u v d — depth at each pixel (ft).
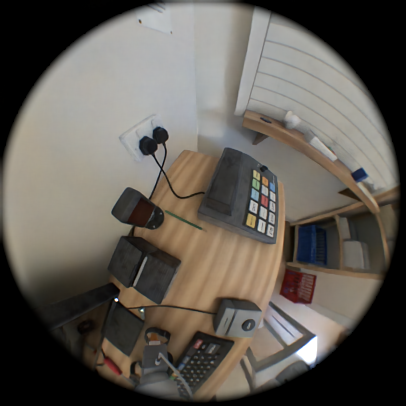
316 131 0.646
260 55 0.324
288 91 0.507
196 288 0.703
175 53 0.389
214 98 1.070
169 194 1.143
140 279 0.521
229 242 0.896
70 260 0.320
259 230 0.706
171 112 0.892
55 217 0.239
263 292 0.635
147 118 0.631
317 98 0.366
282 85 0.489
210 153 2.217
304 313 1.365
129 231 0.990
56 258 0.223
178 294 0.672
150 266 0.572
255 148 1.584
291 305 1.698
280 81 0.465
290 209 2.582
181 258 0.834
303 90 0.401
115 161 0.582
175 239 0.916
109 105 0.330
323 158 0.605
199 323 0.528
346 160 0.553
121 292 0.620
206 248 0.876
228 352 0.332
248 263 0.790
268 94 0.657
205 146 2.078
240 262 0.801
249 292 0.654
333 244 1.457
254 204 0.775
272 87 0.565
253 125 0.818
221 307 0.561
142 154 0.726
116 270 0.496
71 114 0.174
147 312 0.555
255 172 0.932
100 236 0.600
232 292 0.671
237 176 0.662
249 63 0.439
